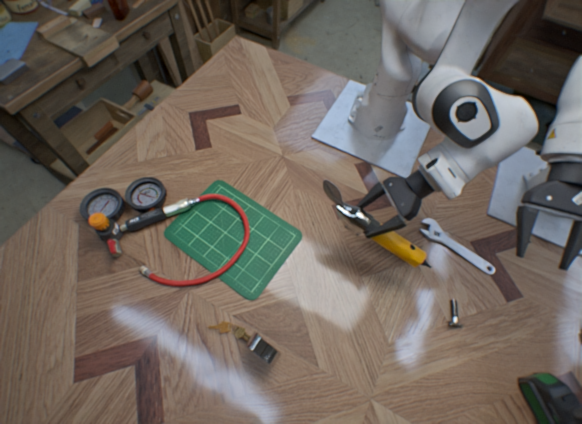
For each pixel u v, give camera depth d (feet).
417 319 2.297
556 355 2.223
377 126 3.015
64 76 3.549
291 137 3.124
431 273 2.482
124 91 7.078
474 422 1.995
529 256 2.603
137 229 2.539
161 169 2.847
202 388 2.010
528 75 5.855
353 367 2.116
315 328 2.229
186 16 6.678
